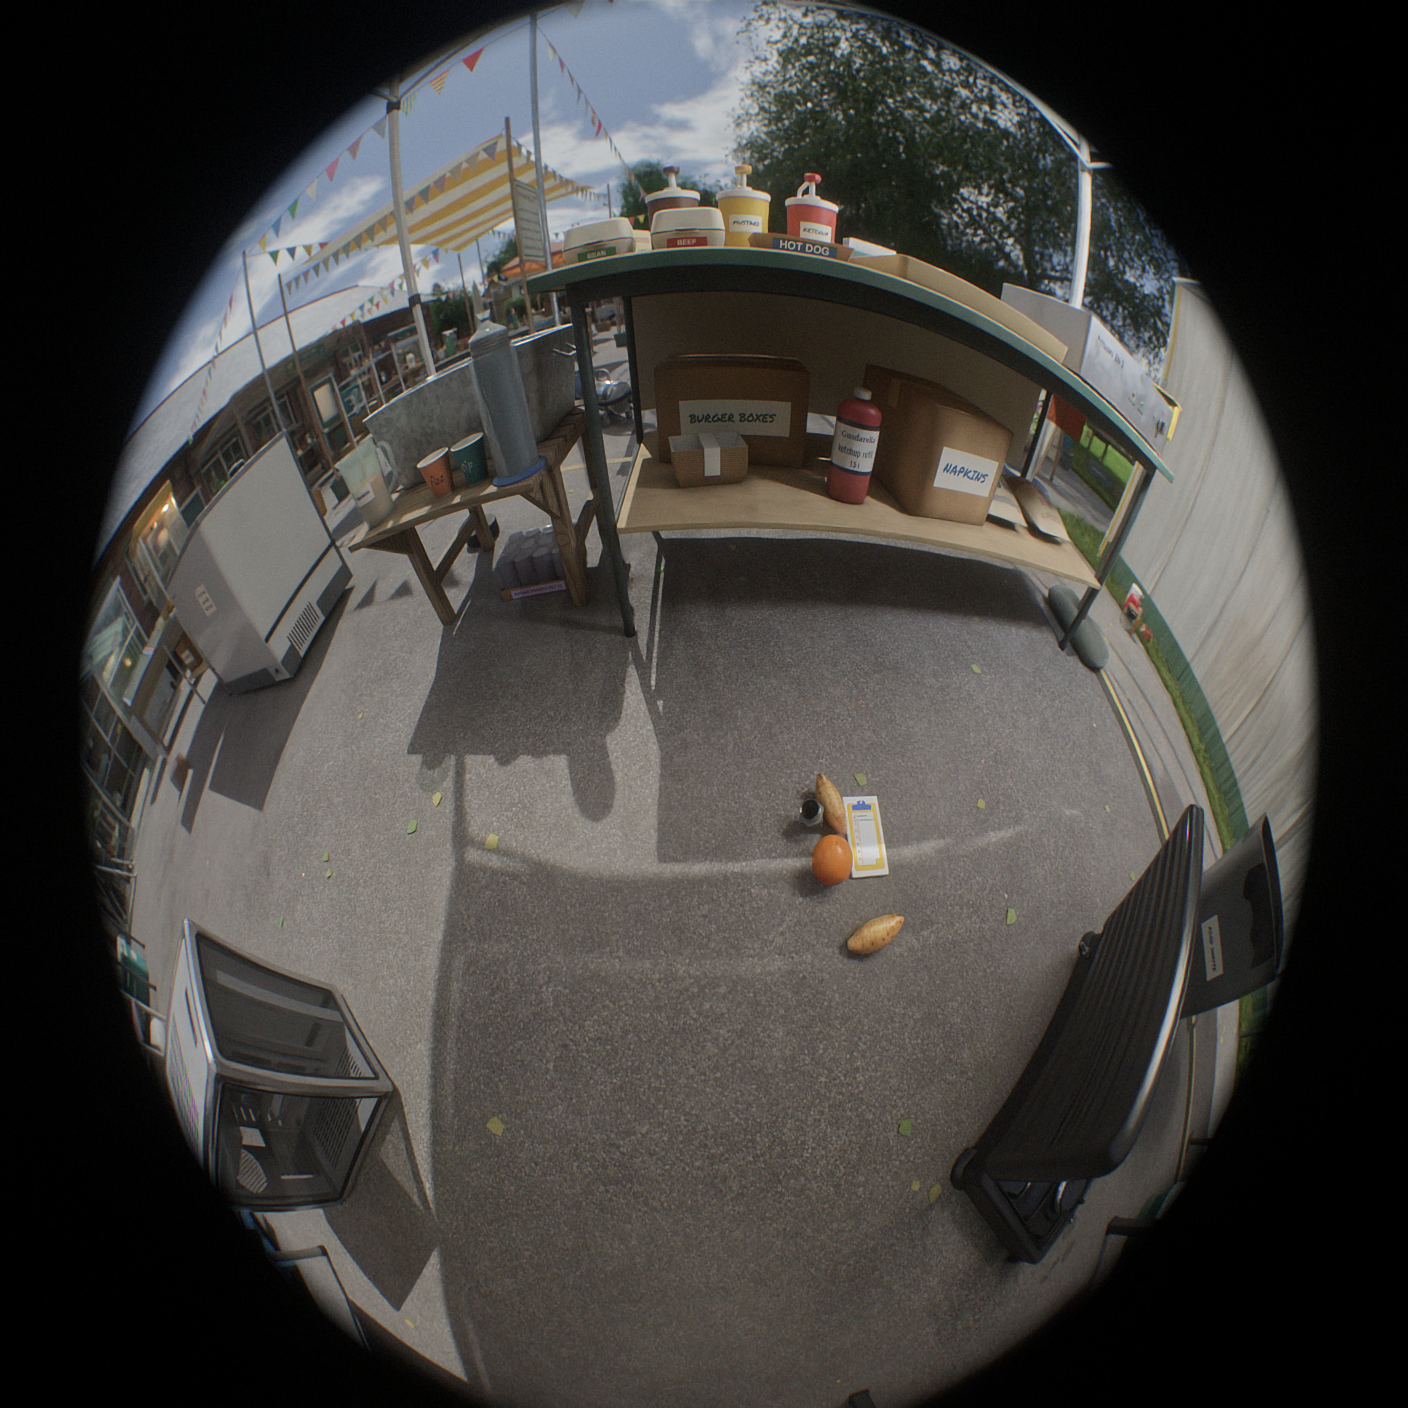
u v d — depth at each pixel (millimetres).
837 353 926
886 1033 509
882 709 865
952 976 541
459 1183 339
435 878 670
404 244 435
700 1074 501
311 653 1135
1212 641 559
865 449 701
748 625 1022
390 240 1395
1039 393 800
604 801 768
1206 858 427
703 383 778
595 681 936
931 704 869
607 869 693
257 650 850
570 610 1087
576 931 631
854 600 1077
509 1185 361
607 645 1000
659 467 933
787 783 776
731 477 839
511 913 643
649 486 868
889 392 732
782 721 857
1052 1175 124
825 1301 223
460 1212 300
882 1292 207
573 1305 221
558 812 755
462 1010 534
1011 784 736
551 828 737
